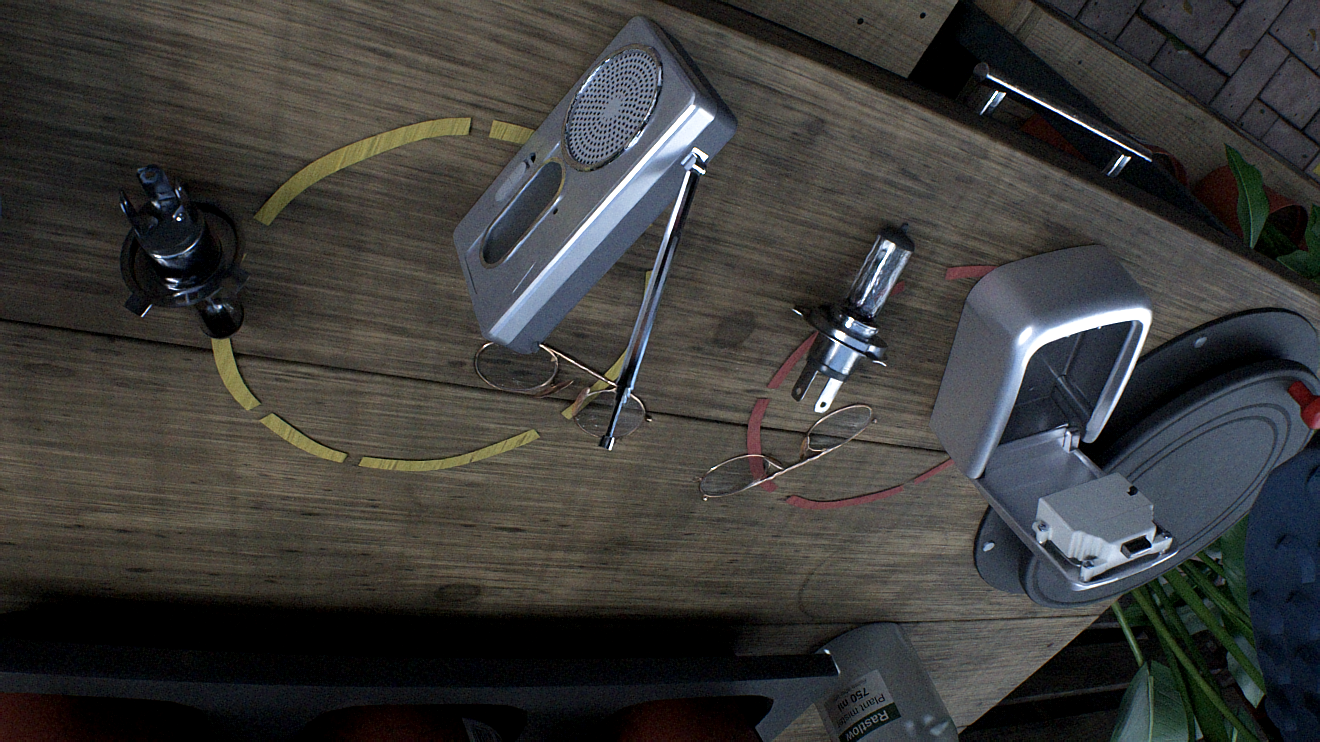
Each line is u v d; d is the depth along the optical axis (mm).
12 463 389
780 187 408
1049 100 537
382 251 374
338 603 521
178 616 491
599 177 316
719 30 348
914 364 519
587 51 340
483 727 533
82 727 418
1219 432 615
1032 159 438
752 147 390
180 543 453
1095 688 1710
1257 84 1612
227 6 290
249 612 508
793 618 684
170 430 403
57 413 378
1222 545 1119
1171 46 1491
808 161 402
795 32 550
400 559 509
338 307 386
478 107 343
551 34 331
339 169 342
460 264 369
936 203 440
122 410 388
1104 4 1395
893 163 416
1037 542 497
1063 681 1677
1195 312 570
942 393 537
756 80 368
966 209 449
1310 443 51
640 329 297
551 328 340
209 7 288
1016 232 470
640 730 590
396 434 445
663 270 299
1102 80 1307
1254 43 1537
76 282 340
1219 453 639
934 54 1381
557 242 321
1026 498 532
